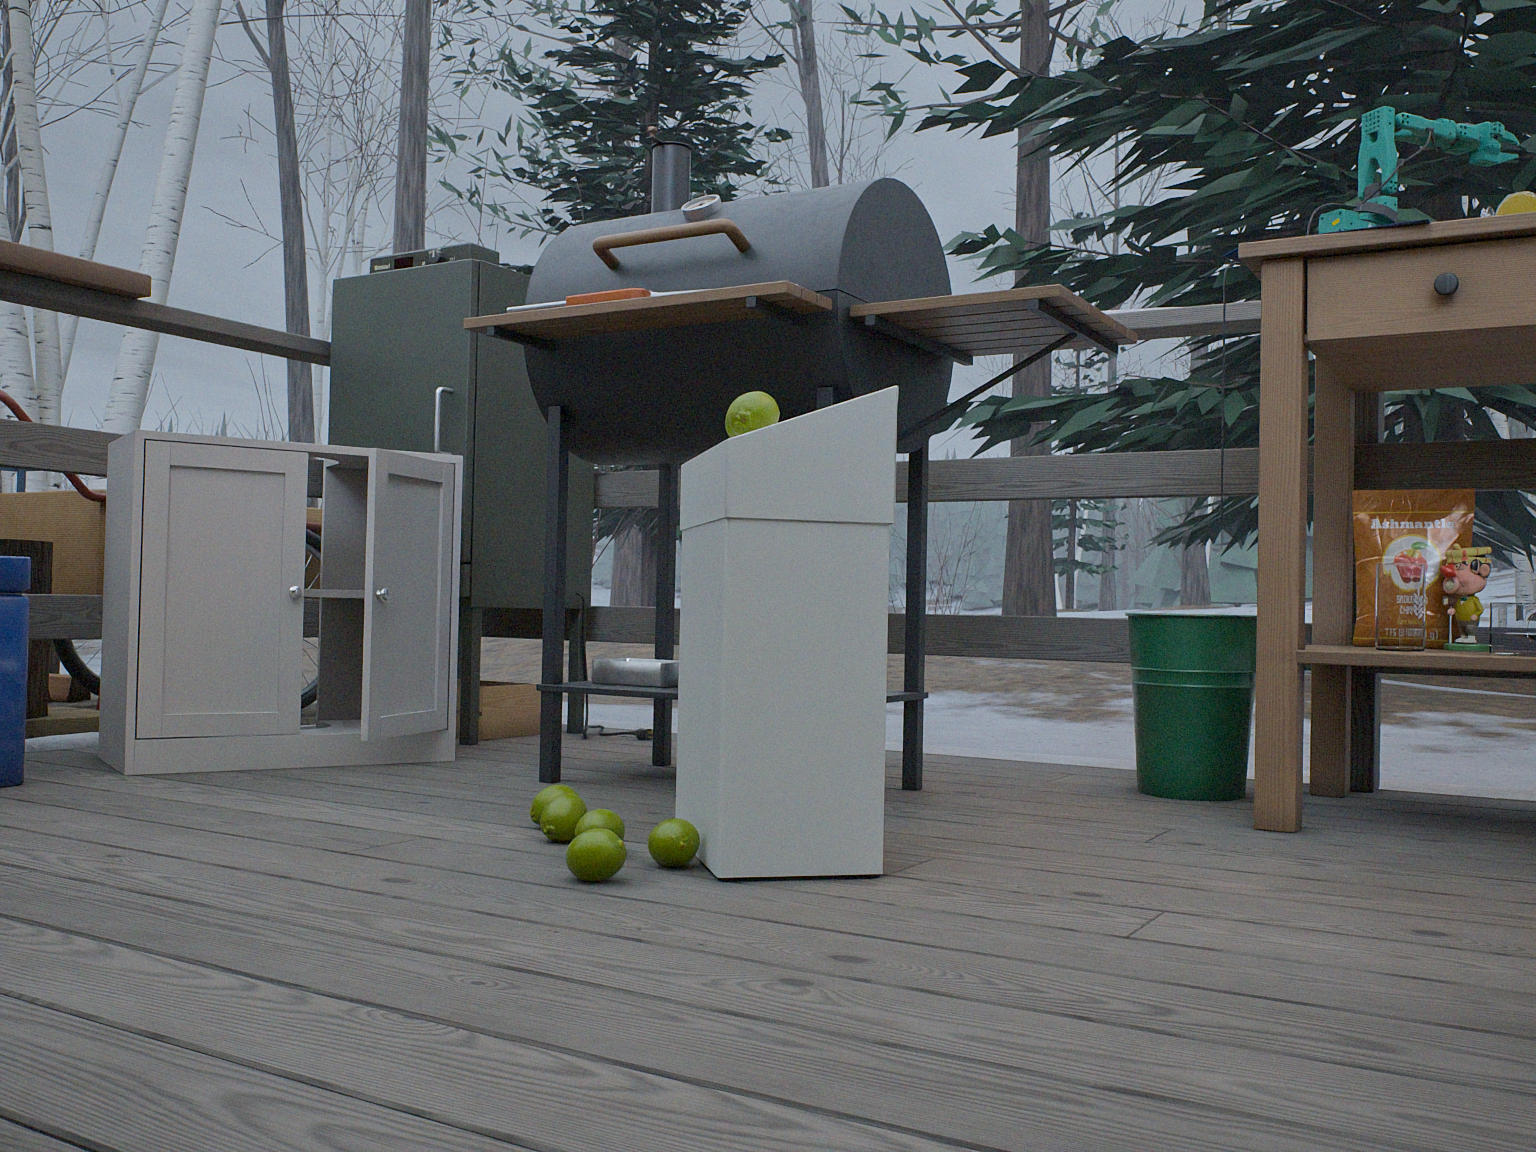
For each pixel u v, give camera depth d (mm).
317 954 1223
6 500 3456
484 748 2956
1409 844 1953
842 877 1631
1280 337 2061
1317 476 2480
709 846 1635
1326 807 2319
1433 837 2021
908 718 2437
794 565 1608
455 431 3007
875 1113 869
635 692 2316
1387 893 1600
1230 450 2648
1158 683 2397
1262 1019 1088
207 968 1168
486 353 3038
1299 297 2048
